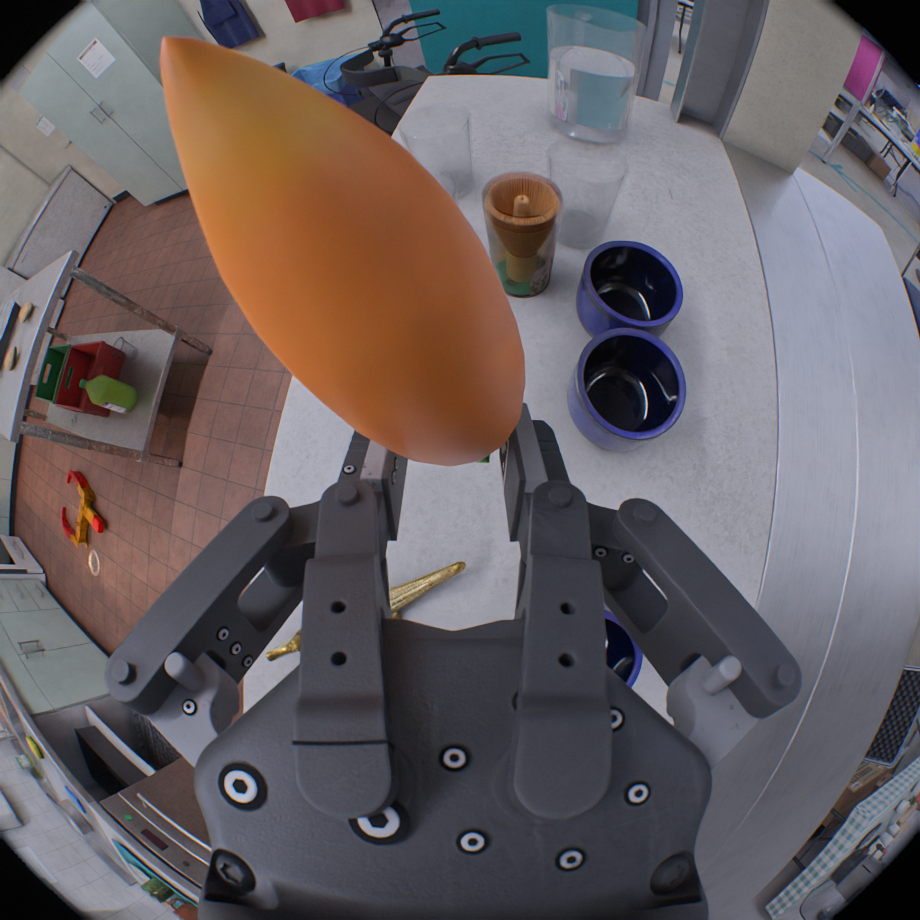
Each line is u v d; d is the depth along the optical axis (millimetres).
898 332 281
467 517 336
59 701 710
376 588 62
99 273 1848
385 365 52
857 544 269
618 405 321
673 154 364
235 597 66
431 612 328
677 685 59
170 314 1584
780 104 217
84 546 1496
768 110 245
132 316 1652
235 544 71
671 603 67
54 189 1209
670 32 580
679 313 335
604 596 89
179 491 1420
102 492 1509
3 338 614
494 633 62
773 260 327
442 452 82
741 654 51
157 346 1255
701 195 350
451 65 602
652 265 286
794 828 192
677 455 319
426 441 74
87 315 1783
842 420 292
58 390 1184
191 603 59
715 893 187
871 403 285
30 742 379
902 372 275
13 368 596
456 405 66
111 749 755
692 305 334
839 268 310
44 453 1687
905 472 261
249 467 1382
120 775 650
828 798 188
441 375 58
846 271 308
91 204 1753
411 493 345
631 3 490
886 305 289
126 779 654
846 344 300
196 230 1669
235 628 67
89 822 340
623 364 319
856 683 234
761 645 52
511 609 320
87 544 1484
